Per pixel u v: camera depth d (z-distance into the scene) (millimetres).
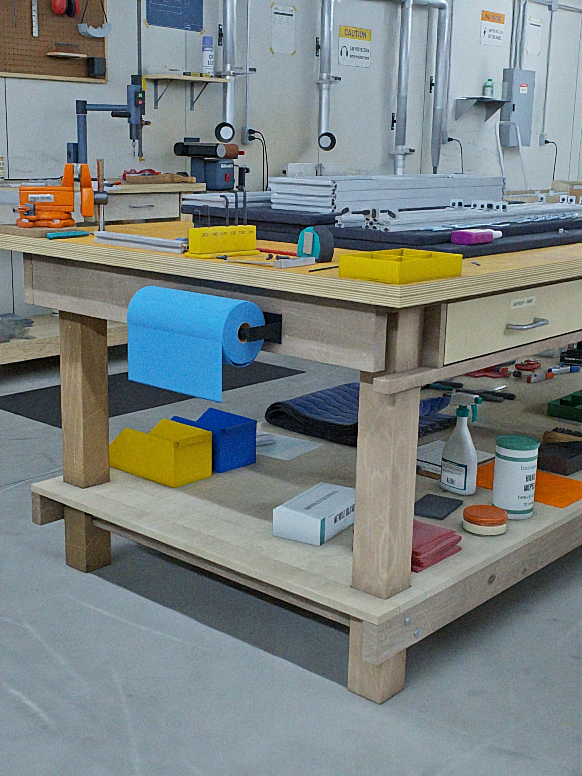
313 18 6842
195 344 2076
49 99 5436
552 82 9331
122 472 2907
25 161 5390
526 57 8925
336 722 2138
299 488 2811
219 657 2392
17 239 2572
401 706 2204
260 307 2145
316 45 6903
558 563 2973
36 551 2966
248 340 2046
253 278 2076
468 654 2434
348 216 2453
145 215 5290
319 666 2362
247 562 2317
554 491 2833
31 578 2787
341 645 2462
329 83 6893
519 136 8372
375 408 2088
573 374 4275
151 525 2521
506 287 2129
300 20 6753
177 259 2210
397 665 2230
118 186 5073
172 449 2768
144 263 2281
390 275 1882
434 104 7917
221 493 2757
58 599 2667
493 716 2175
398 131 7606
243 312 2054
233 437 2934
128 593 2711
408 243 2325
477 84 8428
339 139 7248
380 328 1975
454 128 8287
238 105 6465
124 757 2001
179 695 2226
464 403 2750
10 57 5195
